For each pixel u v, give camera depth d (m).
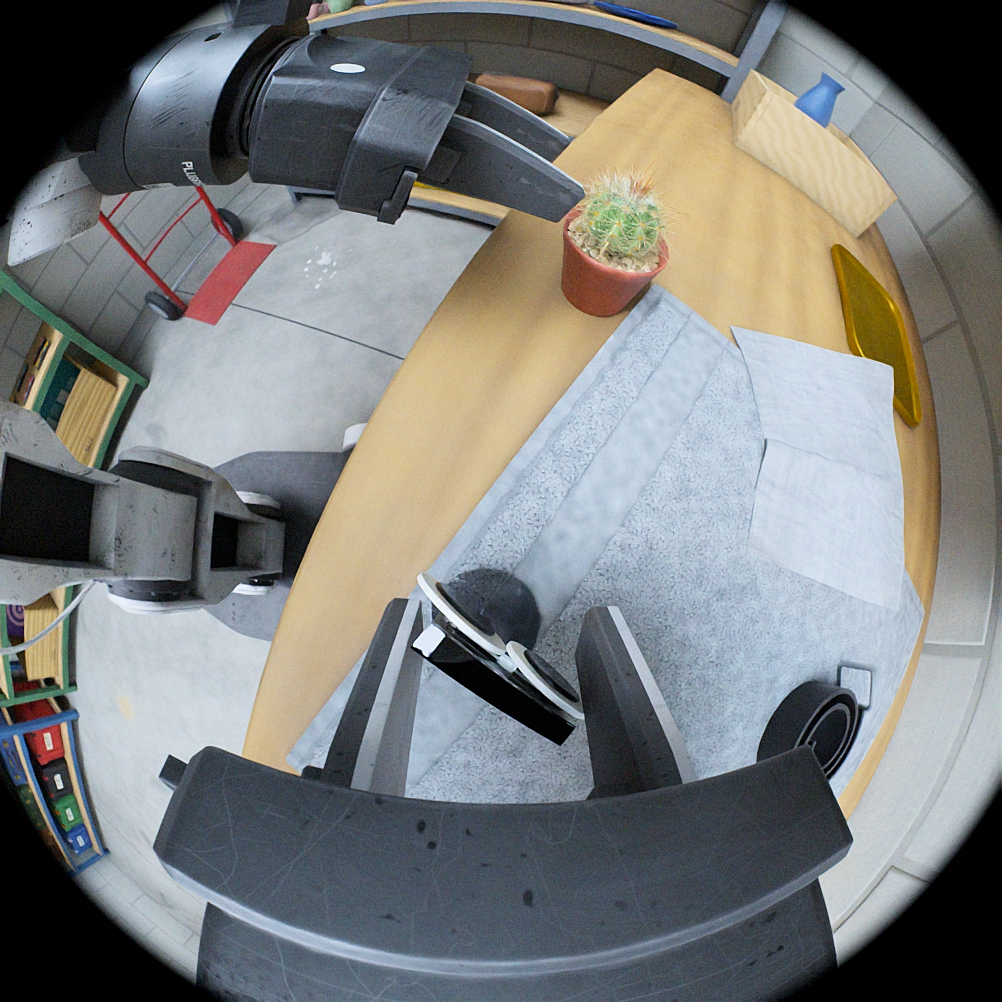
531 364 0.202
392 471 0.188
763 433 0.202
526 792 0.163
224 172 0.076
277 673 0.168
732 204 0.251
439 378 0.198
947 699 0.130
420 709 0.168
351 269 1.086
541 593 0.180
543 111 0.604
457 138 0.085
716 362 0.209
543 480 0.189
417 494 0.188
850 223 0.274
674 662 0.179
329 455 0.818
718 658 0.181
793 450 0.194
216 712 0.837
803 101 0.185
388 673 0.069
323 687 0.169
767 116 0.206
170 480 0.319
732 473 0.198
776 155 0.261
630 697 0.066
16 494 0.112
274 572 0.650
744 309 0.224
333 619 0.175
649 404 0.200
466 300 0.206
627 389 0.200
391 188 0.084
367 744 0.052
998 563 0.115
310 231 1.109
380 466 0.188
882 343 0.243
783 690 0.180
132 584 0.266
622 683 0.070
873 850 0.099
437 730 0.166
